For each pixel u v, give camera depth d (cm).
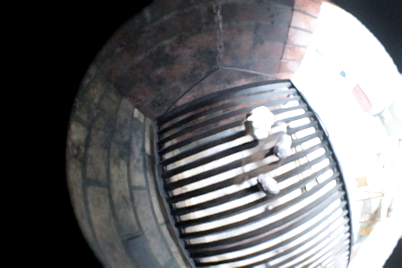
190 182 30.7
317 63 220.1
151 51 13.4
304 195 29.4
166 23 8.2
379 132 167.2
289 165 58.3
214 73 30.7
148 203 23.8
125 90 17.8
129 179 19.2
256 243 26.1
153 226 21.3
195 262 24.2
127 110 21.4
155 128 34.3
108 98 12.0
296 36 20.2
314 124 35.4
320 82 191.8
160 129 35.6
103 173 10.7
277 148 28.6
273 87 39.8
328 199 29.9
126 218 13.5
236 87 38.0
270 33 19.6
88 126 6.3
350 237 23.3
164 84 25.8
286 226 28.4
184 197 29.1
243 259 24.4
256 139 32.6
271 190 25.7
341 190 29.9
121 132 18.8
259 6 9.8
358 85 149.7
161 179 30.7
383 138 162.9
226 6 9.1
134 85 18.9
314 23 12.7
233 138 34.0
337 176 30.6
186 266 22.7
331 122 163.0
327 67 220.7
